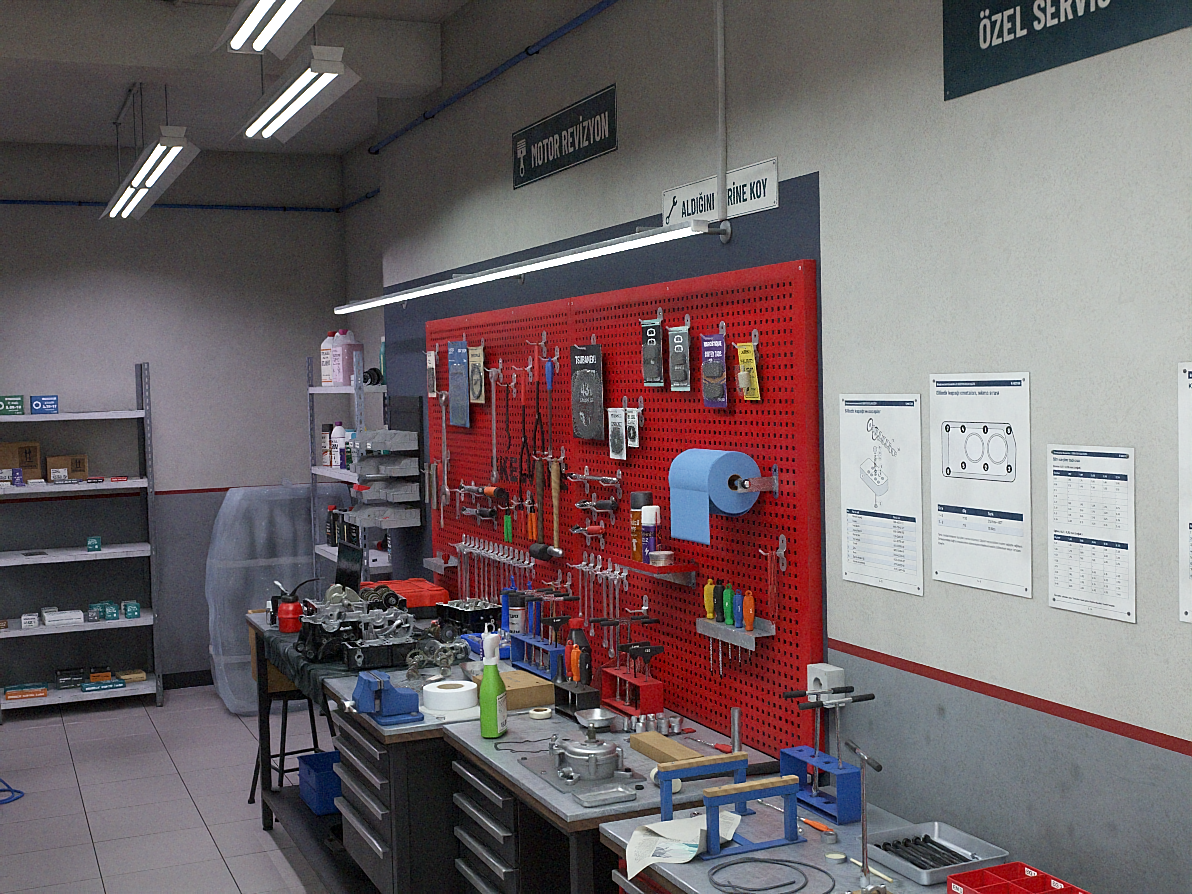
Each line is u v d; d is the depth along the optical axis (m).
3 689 8.152
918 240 2.874
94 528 8.383
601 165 4.303
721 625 3.537
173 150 5.694
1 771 6.828
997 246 2.652
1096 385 2.432
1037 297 2.558
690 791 3.166
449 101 5.506
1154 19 2.274
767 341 3.373
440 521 5.723
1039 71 2.523
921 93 2.844
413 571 6.409
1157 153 2.285
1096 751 2.470
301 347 8.849
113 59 5.193
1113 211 2.379
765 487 3.354
